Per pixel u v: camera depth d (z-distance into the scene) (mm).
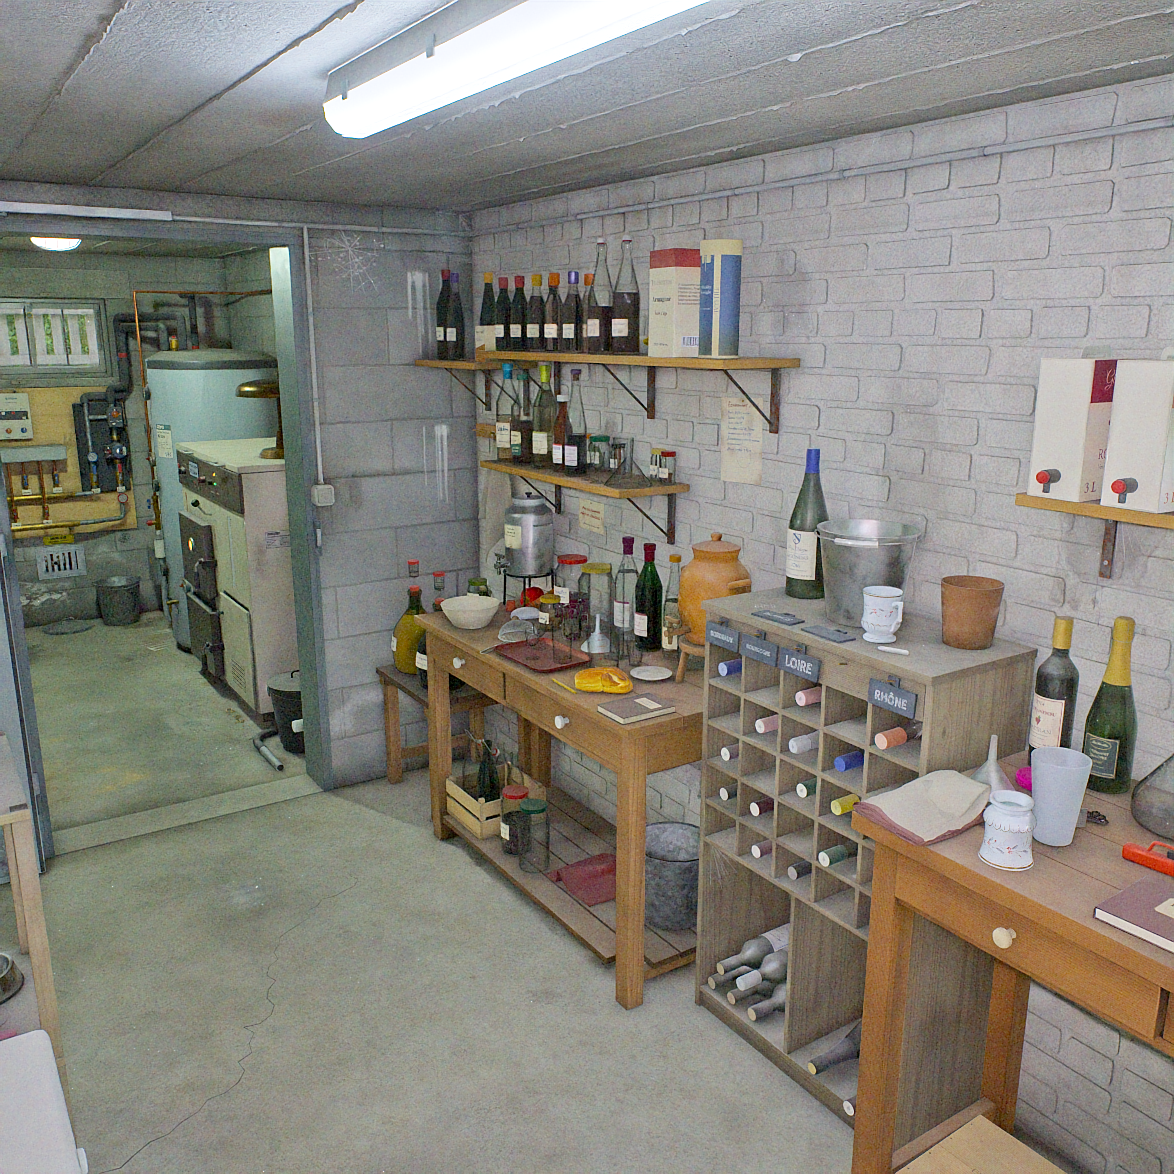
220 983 2850
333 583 3884
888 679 2043
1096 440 1790
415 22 1498
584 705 2663
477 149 2522
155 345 6324
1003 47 1615
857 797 2251
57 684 5247
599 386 3339
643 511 3030
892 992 1895
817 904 2325
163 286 6282
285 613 4549
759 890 2794
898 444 2373
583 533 3529
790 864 2453
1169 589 1898
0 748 2048
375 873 3428
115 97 1990
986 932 1672
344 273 3672
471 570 4194
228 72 1793
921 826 1770
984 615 2090
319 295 3640
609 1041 2620
